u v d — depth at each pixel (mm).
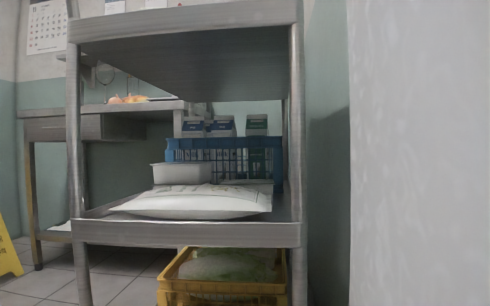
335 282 706
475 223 121
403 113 200
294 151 437
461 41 127
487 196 113
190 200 507
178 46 516
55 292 1167
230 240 446
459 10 126
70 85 469
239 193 534
